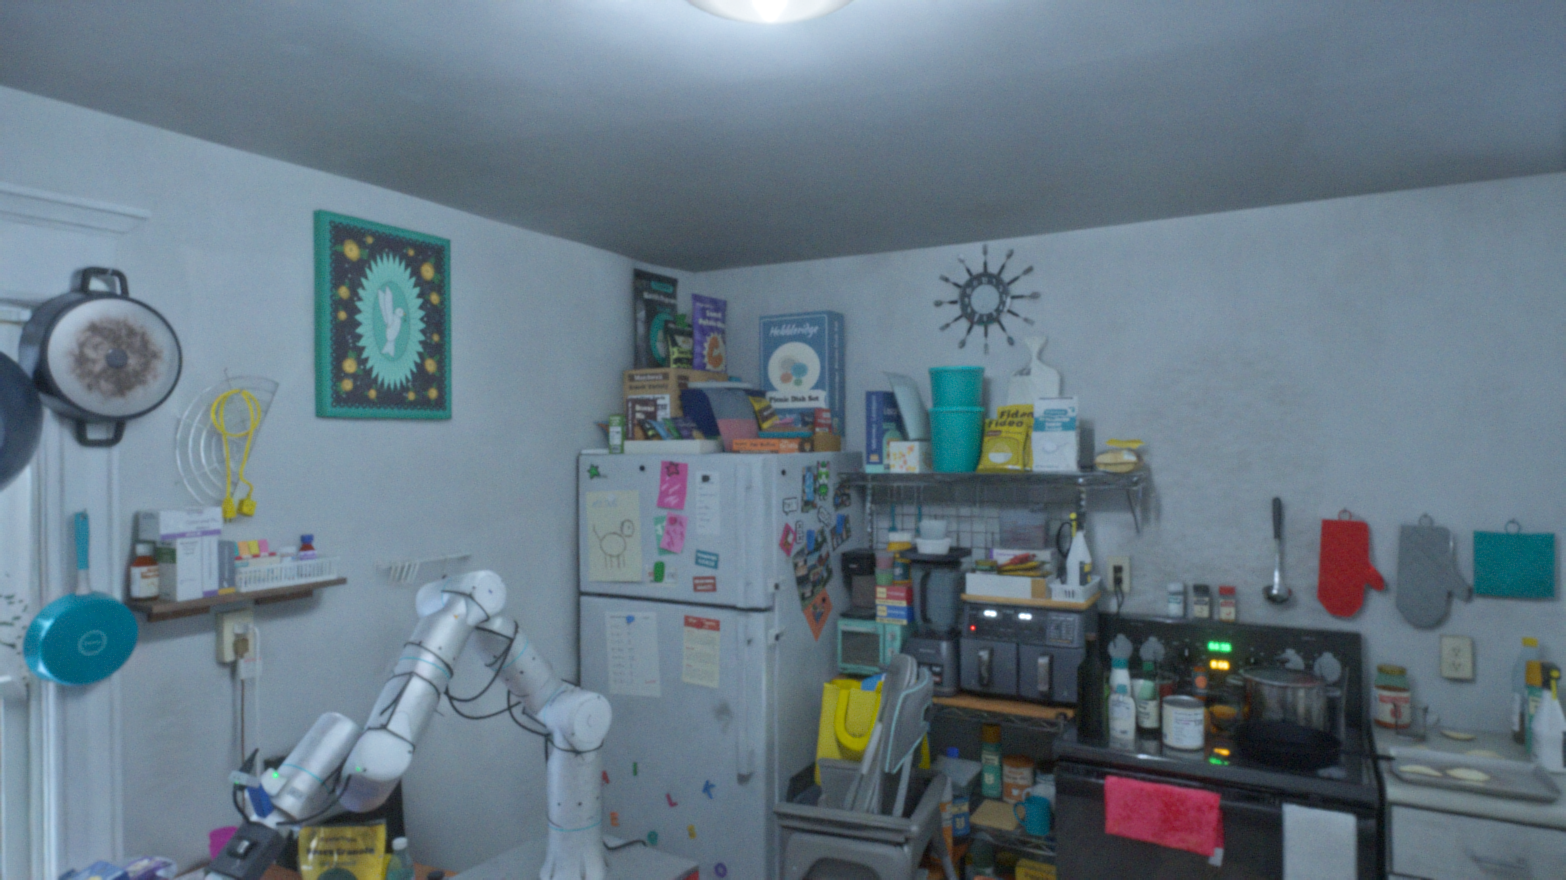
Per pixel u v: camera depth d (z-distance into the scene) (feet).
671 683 9.915
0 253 5.938
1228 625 9.425
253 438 7.440
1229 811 7.500
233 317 7.306
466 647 9.328
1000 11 4.969
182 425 6.968
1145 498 10.036
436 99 6.199
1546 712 7.560
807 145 7.234
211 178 7.164
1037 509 9.867
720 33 5.191
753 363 12.435
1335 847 7.110
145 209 6.753
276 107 6.407
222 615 7.123
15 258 6.007
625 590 10.210
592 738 6.875
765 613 9.411
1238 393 9.588
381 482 8.475
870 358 11.603
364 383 8.200
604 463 10.343
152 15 4.970
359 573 8.272
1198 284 9.766
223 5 4.842
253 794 5.248
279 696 7.617
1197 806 7.579
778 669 9.604
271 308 7.577
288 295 7.705
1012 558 9.801
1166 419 9.927
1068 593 9.395
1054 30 5.214
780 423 11.172
